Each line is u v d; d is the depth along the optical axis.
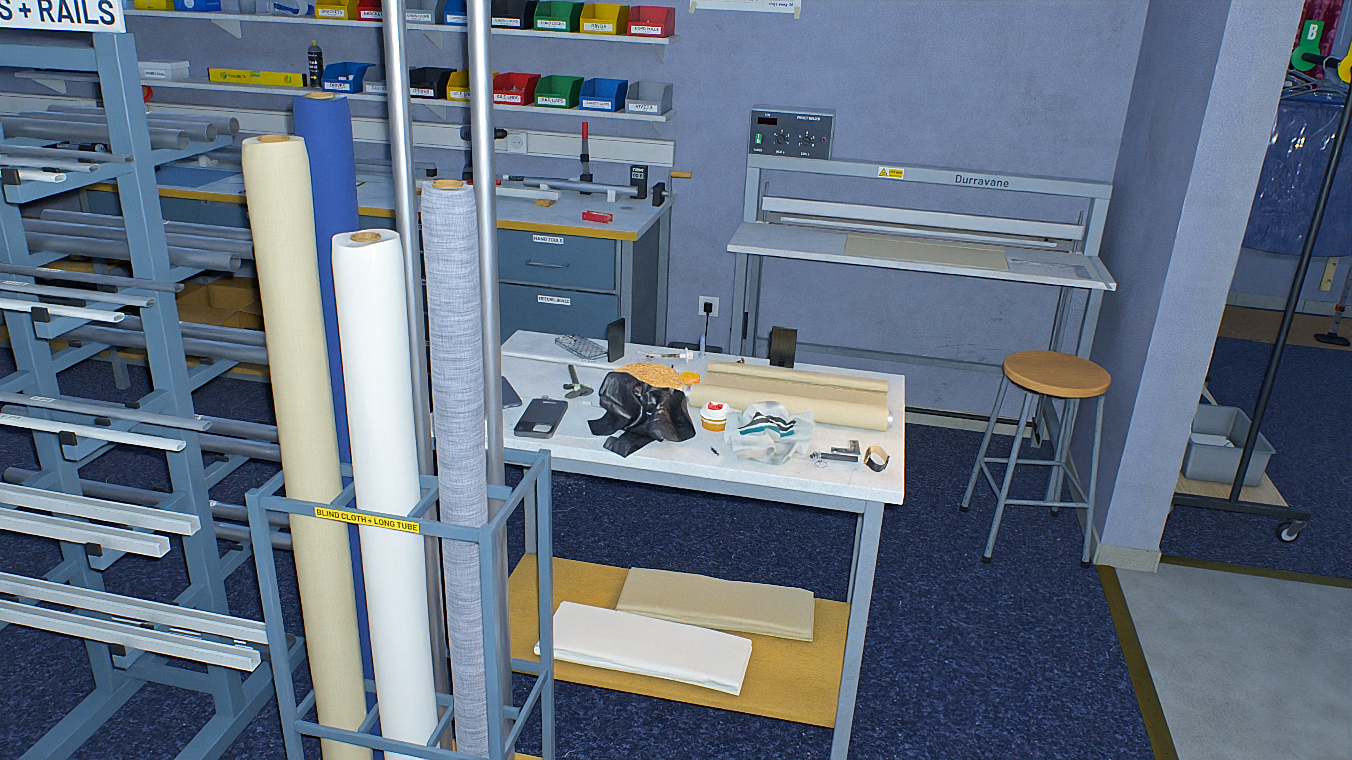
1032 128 3.664
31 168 3.932
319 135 1.689
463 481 1.728
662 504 3.496
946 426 4.175
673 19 3.733
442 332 1.618
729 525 3.387
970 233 3.755
